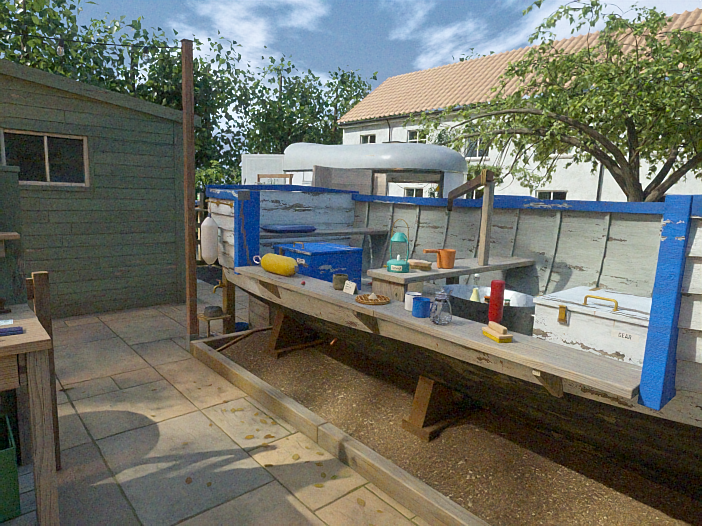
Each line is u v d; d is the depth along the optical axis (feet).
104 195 15.473
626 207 9.089
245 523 6.288
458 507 6.280
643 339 5.205
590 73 26.874
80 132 14.722
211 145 78.634
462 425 8.361
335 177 21.266
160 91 79.987
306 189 13.638
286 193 13.255
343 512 6.587
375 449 8.085
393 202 13.702
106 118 15.187
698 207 4.071
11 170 5.967
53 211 14.568
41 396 4.964
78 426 8.630
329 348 12.235
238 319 16.121
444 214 12.622
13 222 6.066
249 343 12.723
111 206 15.659
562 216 10.221
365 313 7.198
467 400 9.152
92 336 13.740
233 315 14.021
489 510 6.543
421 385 8.271
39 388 4.941
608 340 5.486
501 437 7.993
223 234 11.383
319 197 14.065
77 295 15.356
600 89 24.115
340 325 8.893
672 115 22.300
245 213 10.434
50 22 60.435
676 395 4.760
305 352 11.852
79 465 7.443
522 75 28.557
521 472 7.047
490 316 6.088
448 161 21.511
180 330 14.641
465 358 6.582
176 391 10.253
